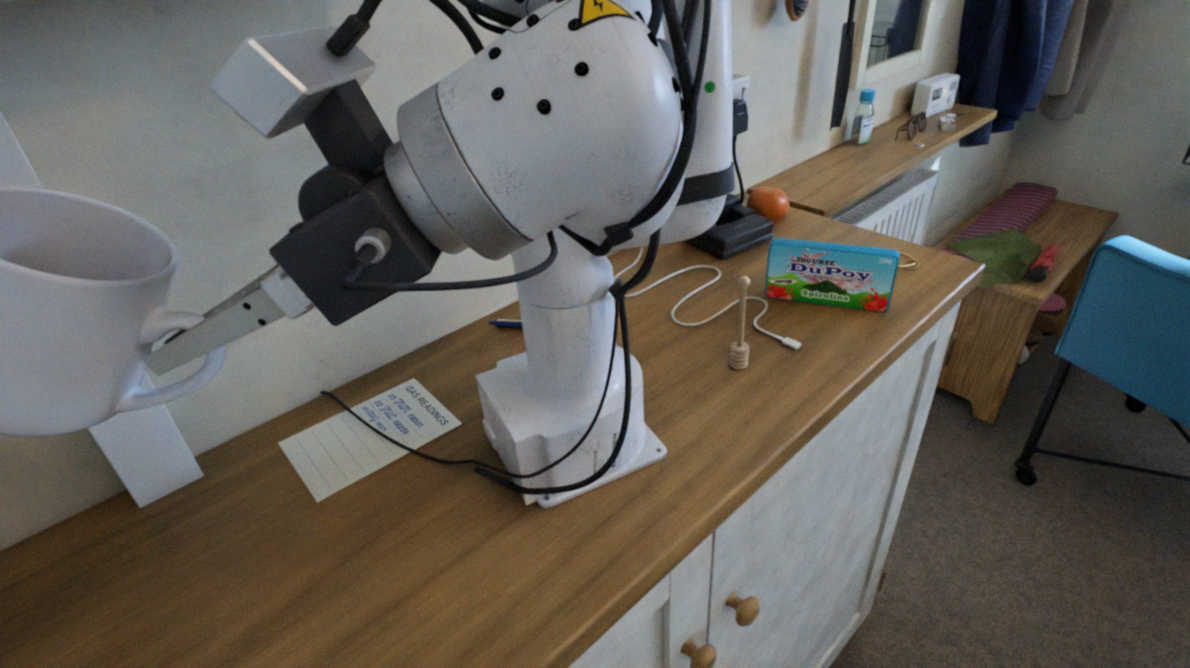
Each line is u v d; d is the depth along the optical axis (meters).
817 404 0.661
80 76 0.477
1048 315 2.159
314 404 0.697
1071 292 2.177
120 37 0.485
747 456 0.604
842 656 1.355
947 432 1.891
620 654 0.579
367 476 0.604
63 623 0.491
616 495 0.572
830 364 0.715
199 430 0.634
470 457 0.619
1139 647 1.343
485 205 0.257
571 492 0.569
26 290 0.264
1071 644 1.355
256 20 0.541
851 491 0.917
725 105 0.457
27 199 0.309
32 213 0.314
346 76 0.267
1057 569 1.502
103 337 0.291
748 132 1.093
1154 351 1.311
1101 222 1.980
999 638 1.372
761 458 0.601
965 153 1.891
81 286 0.272
